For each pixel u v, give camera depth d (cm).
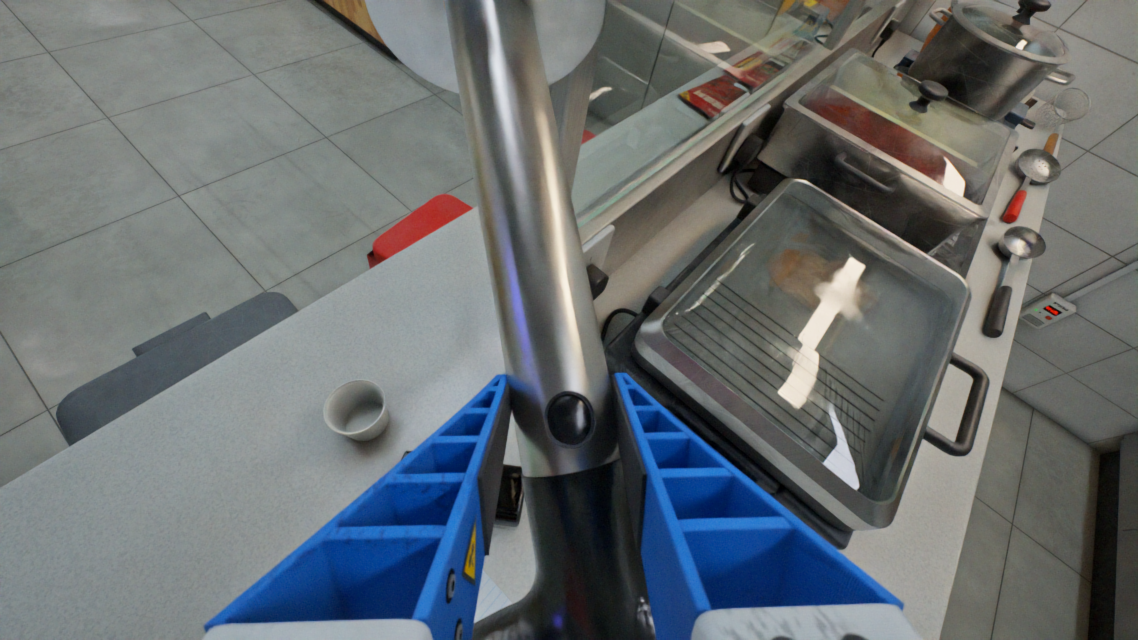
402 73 222.8
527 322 12.2
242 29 221.4
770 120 76.0
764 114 65.3
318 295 146.8
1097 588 133.3
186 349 72.6
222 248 150.6
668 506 7.4
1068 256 136.5
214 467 40.3
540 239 12.6
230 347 73.9
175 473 39.5
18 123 165.8
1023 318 151.4
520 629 11.2
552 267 12.5
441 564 6.2
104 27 204.9
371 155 187.0
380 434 44.2
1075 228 131.6
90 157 162.6
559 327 12.1
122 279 138.7
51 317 128.7
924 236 61.4
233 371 45.2
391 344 49.7
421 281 55.0
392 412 45.6
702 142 57.1
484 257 58.6
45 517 36.3
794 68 72.3
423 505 8.4
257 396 44.3
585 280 13.3
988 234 80.5
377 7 15.1
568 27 16.4
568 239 13.1
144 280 139.7
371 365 48.0
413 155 191.2
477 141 13.6
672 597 6.6
